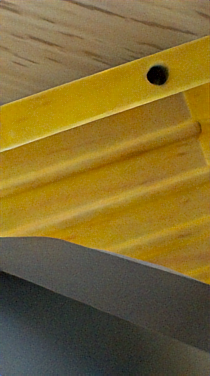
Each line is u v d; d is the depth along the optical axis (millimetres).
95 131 157
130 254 159
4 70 165
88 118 131
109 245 158
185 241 158
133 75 130
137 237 158
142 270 54
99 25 163
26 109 131
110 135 157
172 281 51
